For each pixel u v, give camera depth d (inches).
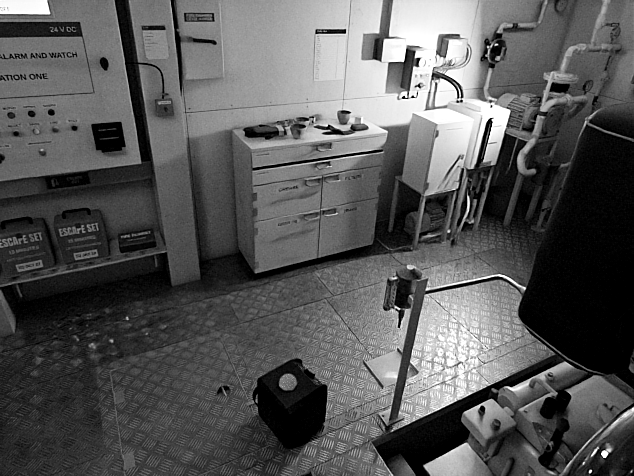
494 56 130.89
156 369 88.78
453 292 115.35
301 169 105.14
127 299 106.48
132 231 108.22
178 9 86.62
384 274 120.67
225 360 91.70
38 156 81.20
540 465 61.14
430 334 101.47
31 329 96.44
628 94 131.96
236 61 100.46
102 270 109.41
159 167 95.59
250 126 109.50
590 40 124.99
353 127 110.80
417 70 119.22
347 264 123.87
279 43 103.05
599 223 52.54
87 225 94.87
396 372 78.17
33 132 78.83
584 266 55.33
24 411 79.19
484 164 127.56
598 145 50.85
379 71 119.13
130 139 87.24
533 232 145.05
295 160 103.15
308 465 73.29
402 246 133.49
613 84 135.13
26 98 76.16
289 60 106.10
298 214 111.07
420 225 127.55
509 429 60.76
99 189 99.85
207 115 103.25
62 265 96.85
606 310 54.42
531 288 64.15
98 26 76.05
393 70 121.04
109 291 108.69
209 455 73.88
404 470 82.54
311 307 107.42
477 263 127.62
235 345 95.44
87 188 98.55
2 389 82.91
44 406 80.27
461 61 130.51
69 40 75.07
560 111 129.41
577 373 75.84
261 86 105.94
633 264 50.47
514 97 139.24
